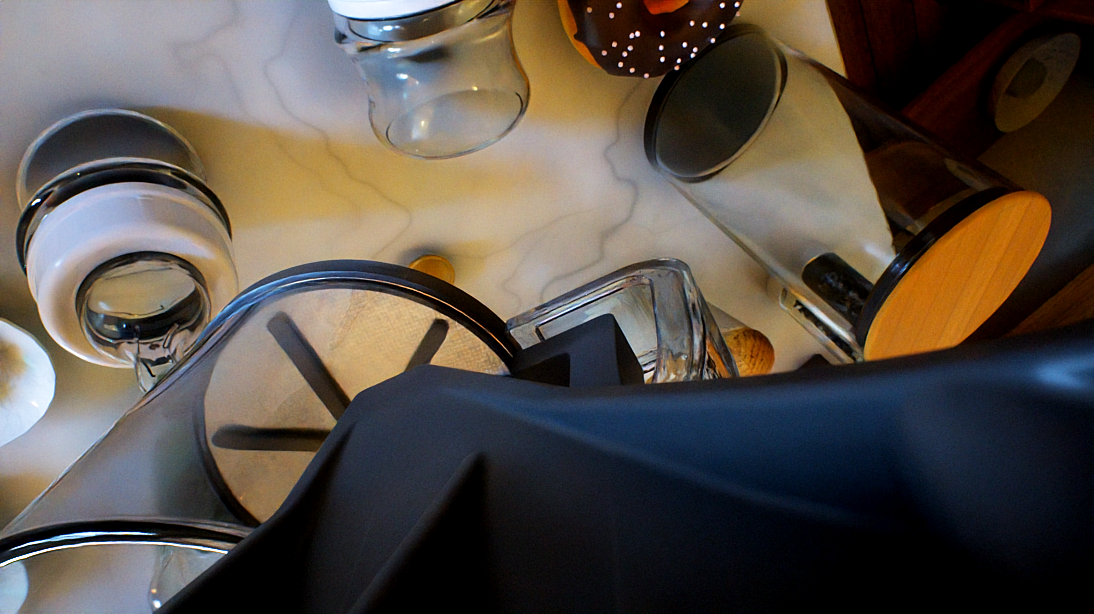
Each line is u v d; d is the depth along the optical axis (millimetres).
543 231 472
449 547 62
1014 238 346
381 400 100
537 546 61
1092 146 2082
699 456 57
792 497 52
